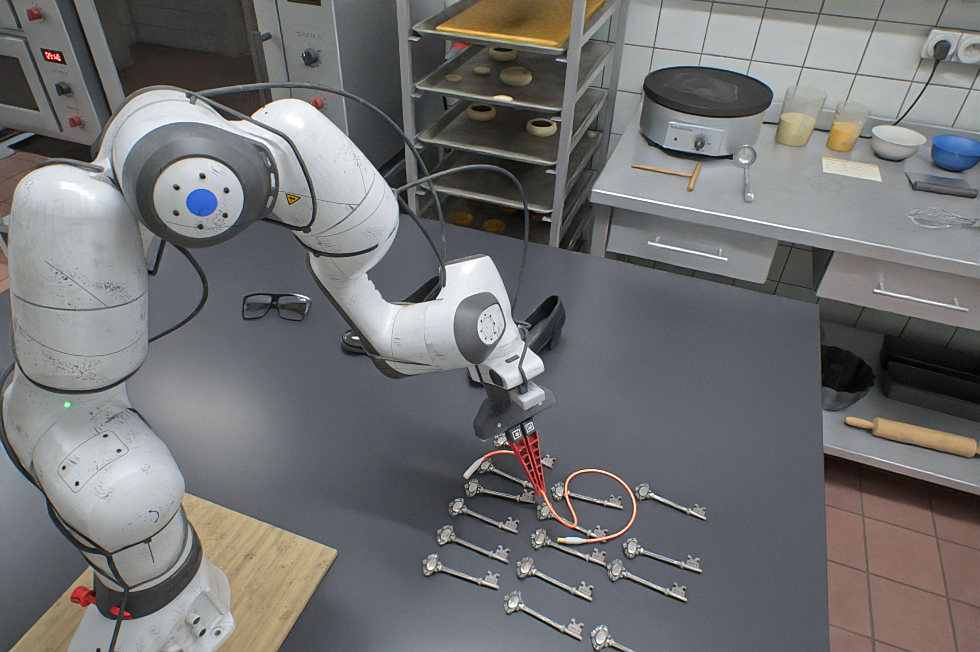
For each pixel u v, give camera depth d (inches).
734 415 48.48
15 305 22.56
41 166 22.49
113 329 23.46
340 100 69.96
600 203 66.88
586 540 39.56
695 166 71.09
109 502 23.73
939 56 69.77
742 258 65.88
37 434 25.53
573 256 64.84
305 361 51.84
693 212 63.85
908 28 71.77
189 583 32.38
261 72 68.62
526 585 37.56
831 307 94.02
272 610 35.55
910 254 58.82
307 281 60.32
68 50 78.07
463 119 76.76
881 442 76.33
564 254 65.08
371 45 72.23
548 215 70.90
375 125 77.38
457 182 76.24
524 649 34.72
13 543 38.76
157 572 30.35
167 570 30.34
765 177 69.42
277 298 55.92
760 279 66.52
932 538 75.52
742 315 58.05
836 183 68.76
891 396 81.44
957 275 59.38
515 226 79.64
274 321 55.64
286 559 37.94
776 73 78.99
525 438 39.53
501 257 64.35
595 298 59.45
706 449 45.85
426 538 39.76
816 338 55.80
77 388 24.21
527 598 36.95
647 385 50.74
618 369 52.08
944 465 73.89
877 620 67.69
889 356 84.58
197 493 41.86
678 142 70.91
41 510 40.57
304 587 36.63
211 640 33.84
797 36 75.96
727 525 41.05
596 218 69.15
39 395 25.06
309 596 36.40
